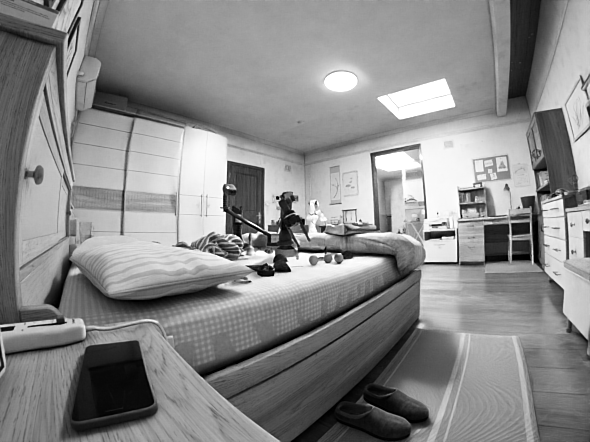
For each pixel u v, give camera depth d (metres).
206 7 1.791
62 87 0.361
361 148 5.566
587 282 0.726
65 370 0.150
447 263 3.819
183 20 1.892
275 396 0.560
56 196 0.632
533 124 2.270
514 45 2.275
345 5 1.904
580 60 1.240
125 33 1.854
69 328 0.202
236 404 0.466
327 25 2.176
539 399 0.553
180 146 3.395
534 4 1.600
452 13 1.858
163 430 0.119
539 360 0.778
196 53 2.424
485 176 3.852
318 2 1.869
